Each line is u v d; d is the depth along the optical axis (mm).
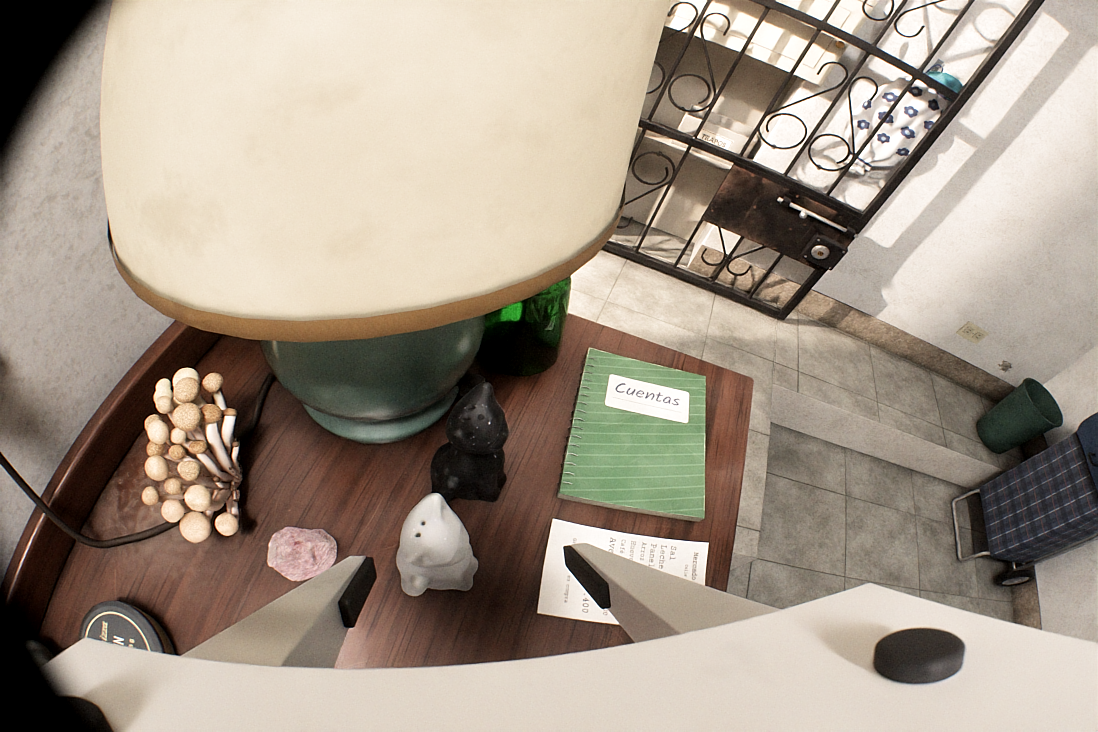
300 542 226
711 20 952
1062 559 1307
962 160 1147
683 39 1170
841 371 1572
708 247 1555
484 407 243
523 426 364
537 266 165
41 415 138
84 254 149
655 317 1419
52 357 142
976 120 1041
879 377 1632
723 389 462
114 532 178
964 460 1569
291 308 118
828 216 1274
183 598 183
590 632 281
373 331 135
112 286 183
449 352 264
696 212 1655
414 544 188
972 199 1233
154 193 79
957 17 765
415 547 187
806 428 1559
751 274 1608
